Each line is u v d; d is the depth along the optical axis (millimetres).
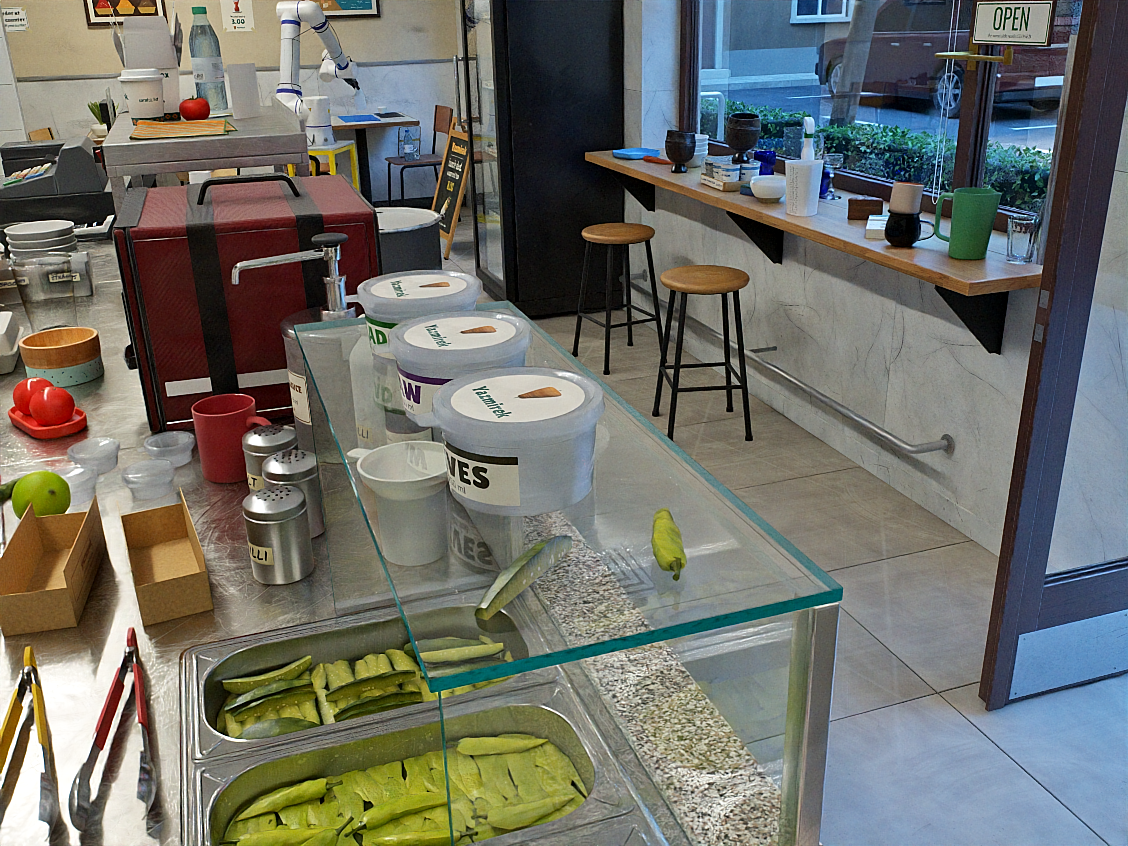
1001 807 2030
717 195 3678
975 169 3107
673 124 4881
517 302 5151
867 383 3421
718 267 3746
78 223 3013
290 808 852
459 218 7671
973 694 2359
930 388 3116
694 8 4659
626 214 5165
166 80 2090
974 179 3119
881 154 6977
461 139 6542
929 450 3043
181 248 1456
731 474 3482
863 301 3375
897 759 2165
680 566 519
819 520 3160
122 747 886
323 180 1801
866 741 2220
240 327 1519
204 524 1268
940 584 2801
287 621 1062
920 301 3101
